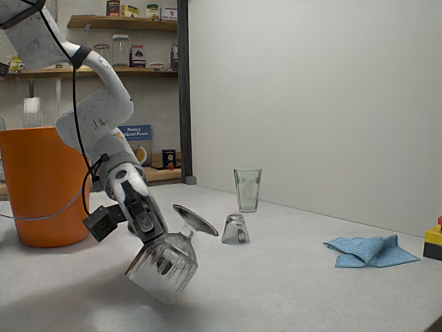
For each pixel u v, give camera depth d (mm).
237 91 1402
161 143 2370
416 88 763
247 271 671
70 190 815
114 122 632
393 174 845
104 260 738
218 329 465
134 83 2251
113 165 609
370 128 898
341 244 768
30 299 533
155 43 2294
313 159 1090
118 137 673
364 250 670
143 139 2105
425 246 647
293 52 1119
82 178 846
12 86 1887
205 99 1614
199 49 1627
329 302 519
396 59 801
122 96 618
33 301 527
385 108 850
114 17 1953
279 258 730
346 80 951
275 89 1213
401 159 821
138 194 512
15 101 1905
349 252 690
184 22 1697
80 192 844
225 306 533
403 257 659
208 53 1562
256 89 1301
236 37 1375
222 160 1533
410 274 579
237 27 1363
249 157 1371
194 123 1717
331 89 1002
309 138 1098
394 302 487
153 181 1853
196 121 1699
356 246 719
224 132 1504
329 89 1009
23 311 488
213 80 1545
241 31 1344
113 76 608
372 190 906
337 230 898
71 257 750
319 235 868
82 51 577
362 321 448
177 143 2423
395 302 487
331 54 985
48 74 1872
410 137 793
